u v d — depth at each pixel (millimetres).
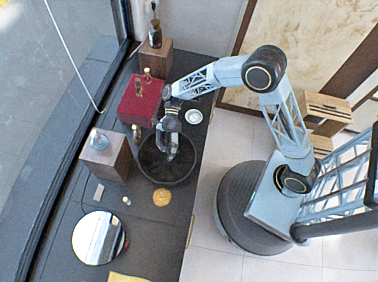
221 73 700
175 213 961
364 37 1089
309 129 1945
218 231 1462
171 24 1656
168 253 883
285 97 646
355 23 1038
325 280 1365
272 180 981
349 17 1020
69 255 832
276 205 929
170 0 1482
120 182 987
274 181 978
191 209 977
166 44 1200
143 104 1093
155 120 911
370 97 1449
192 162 1067
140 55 1173
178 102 987
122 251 866
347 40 1136
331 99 1469
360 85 1387
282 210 921
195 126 1182
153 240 900
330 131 1624
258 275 1353
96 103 1141
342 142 1921
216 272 1341
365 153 671
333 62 1288
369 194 557
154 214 950
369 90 1401
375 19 981
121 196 970
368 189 572
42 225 839
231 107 1900
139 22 1322
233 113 1934
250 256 1406
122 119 1123
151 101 1107
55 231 867
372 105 1566
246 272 1356
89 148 807
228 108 1920
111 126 1128
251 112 1907
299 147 740
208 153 1725
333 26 1089
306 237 804
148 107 1088
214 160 1703
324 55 1261
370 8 942
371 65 1233
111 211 935
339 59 1258
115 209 941
